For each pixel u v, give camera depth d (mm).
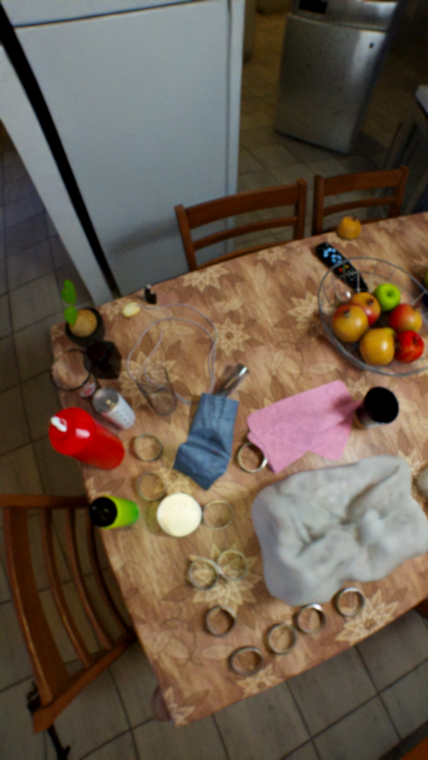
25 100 739
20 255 1966
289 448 706
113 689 1080
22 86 734
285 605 589
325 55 1757
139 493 658
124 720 1035
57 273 1888
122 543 638
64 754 979
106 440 588
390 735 1012
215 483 687
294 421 721
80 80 733
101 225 1245
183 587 605
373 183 1000
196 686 523
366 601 584
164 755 994
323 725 1025
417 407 746
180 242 1532
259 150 2387
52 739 996
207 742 1009
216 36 764
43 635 508
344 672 1100
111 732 1020
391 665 1101
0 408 1558
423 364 790
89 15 638
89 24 648
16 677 1085
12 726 1027
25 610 504
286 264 908
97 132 892
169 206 1312
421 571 600
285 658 545
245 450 713
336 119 2116
